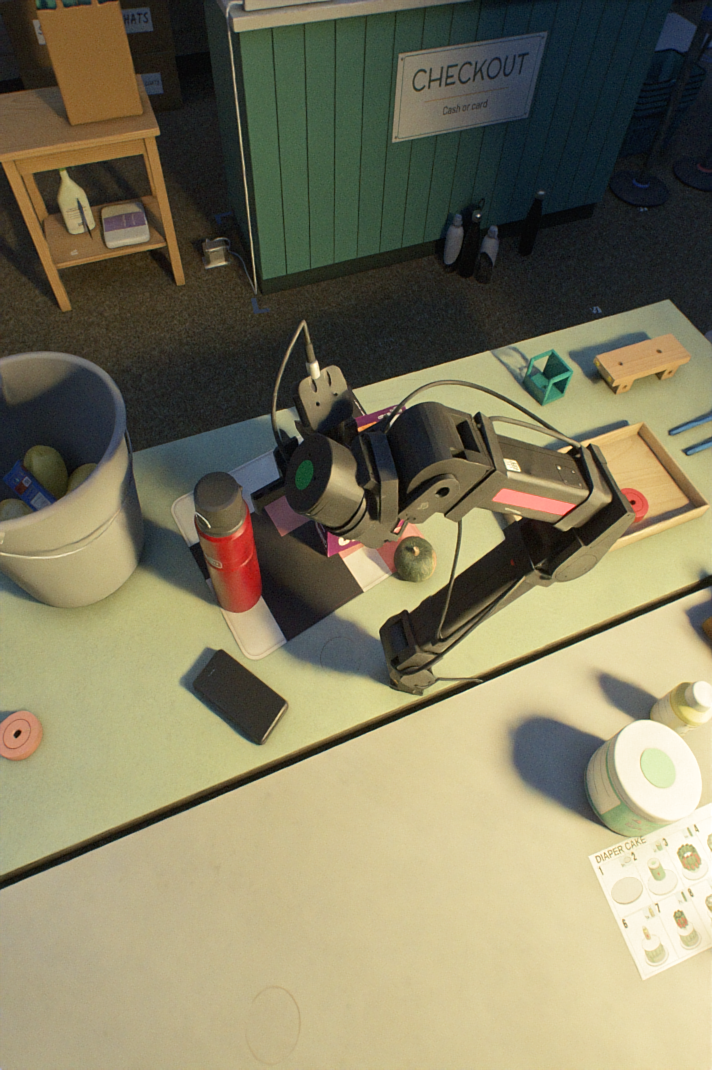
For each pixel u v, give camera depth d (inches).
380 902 29.49
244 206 95.52
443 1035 26.87
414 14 76.67
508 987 27.84
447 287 102.52
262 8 70.43
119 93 80.97
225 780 32.35
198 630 36.75
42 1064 26.02
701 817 31.86
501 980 27.97
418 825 31.34
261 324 96.36
